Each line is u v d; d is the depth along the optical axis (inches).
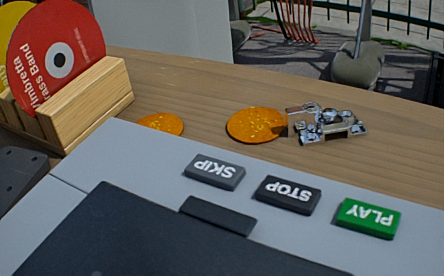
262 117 13.99
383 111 13.60
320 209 7.88
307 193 8.01
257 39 85.08
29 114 13.12
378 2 96.66
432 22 69.56
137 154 10.00
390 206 7.61
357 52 63.98
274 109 14.30
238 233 7.38
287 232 7.56
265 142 13.09
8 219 8.65
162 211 7.98
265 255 6.85
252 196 8.43
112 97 15.03
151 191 8.92
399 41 78.05
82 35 14.61
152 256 7.12
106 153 10.19
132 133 10.72
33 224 8.46
